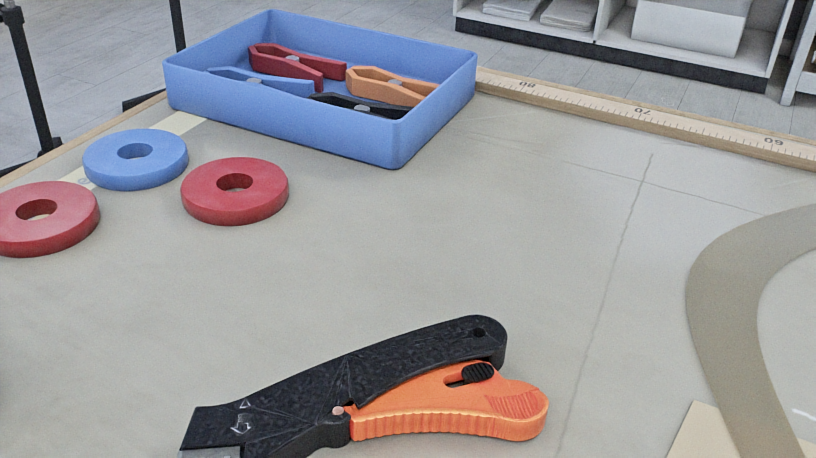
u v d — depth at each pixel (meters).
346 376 0.354
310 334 0.402
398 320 0.414
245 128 0.586
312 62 0.660
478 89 0.661
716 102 2.818
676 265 0.464
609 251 0.474
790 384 0.385
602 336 0.409
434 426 0.346
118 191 0.510
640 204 0.520
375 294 0.431
